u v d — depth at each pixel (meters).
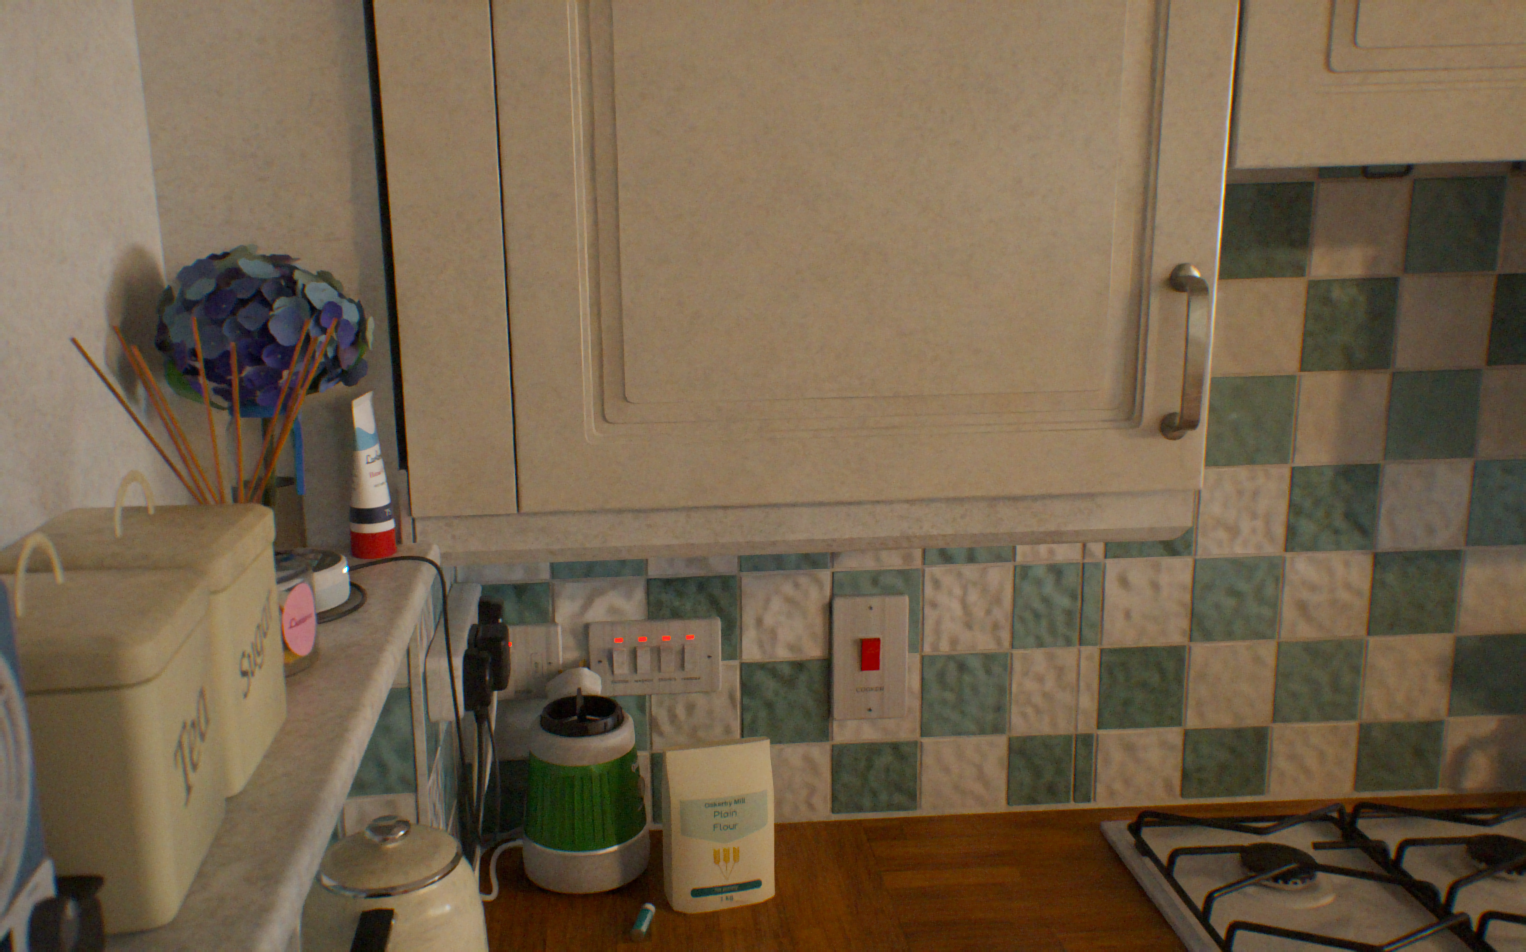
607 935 1.419
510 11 1.128
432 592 1.363
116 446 1.041
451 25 1.126
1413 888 1.458
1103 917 1.445
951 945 1.395
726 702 1.612
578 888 1.474
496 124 1.152
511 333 1.186
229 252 1.103
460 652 1.316
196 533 0.752
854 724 1.633
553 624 1.565
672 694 1.604
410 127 1.141
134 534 0.749
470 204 1.158
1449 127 1.219
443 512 1.214
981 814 1.664
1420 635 1.674
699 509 1.259
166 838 0.624
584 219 1.173
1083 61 1.178
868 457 1.238
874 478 1.243
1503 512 1.645
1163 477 1.267
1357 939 1.391
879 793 1.656
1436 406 1.608
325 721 0.852
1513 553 1.658
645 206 1.171
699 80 1.153
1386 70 1.207
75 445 0.964
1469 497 1.639
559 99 1.146
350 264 1.180
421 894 1.079
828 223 1.188
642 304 1.189
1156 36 1.184
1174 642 1.647
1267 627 1.652
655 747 1.617
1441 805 1.687
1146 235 1.218
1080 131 1.190
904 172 1.184
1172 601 1.634
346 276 1.182
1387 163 1.222
